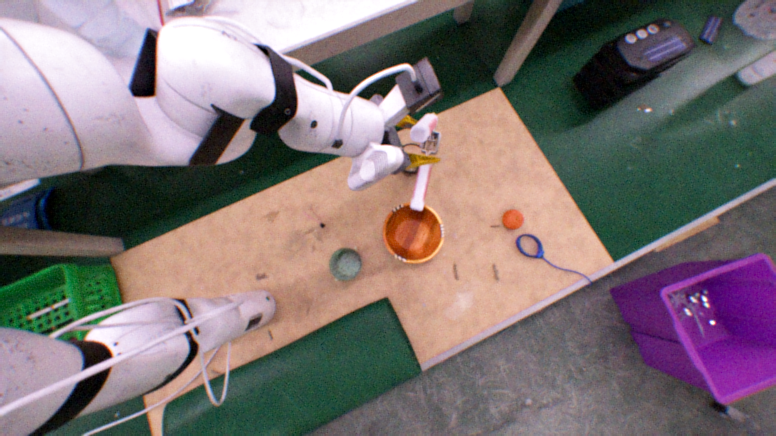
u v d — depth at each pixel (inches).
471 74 29.24
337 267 24.04
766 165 26.57
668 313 40.81
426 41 30.26
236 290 24.51
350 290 24.40
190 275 24.85
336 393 20.28
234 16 13.99
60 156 4.58
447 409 48.03
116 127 5.02
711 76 28.88
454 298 24.16
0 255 25.37
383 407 48.20
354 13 13.95
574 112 28.09
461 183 26.56
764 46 29.65
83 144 4.73
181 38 5.82
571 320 51.12
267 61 7.49
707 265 46.94
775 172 26.40
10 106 3.85
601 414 47.61
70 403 7.92
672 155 26.91
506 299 24.09
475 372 49.31
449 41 30.23
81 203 26.43
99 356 8.75
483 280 24.48
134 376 10.14
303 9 14.04
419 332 23.55
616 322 50.96
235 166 27.13
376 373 20.50
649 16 30.71
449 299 24.14
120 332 11.74
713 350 47.53
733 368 42.31
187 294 24.47
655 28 23.01
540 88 28.77
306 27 13.79
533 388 48.63
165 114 6.91
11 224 24.58
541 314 51.41
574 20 30.69
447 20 30.87
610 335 50.46
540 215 25.77
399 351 20.51
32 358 6.97
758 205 55.70
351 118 10.43
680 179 26.34
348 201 26.27
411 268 24.78
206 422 19.74
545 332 50.70
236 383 20.68
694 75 28.92
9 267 25.11
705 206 25.71
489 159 27.10
